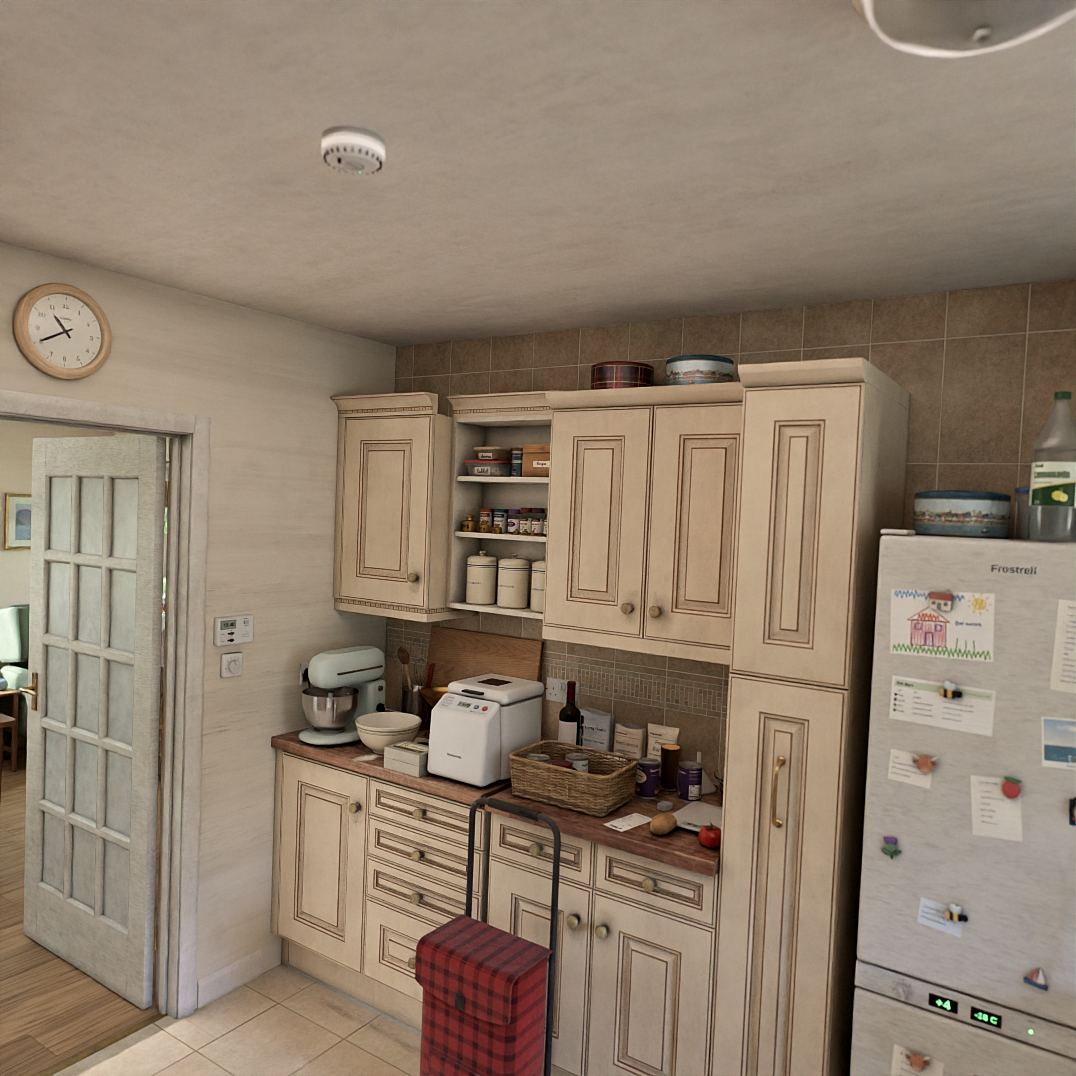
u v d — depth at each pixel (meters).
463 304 2.806
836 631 2.028
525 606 3.112
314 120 1.496
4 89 1.428
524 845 2.545
